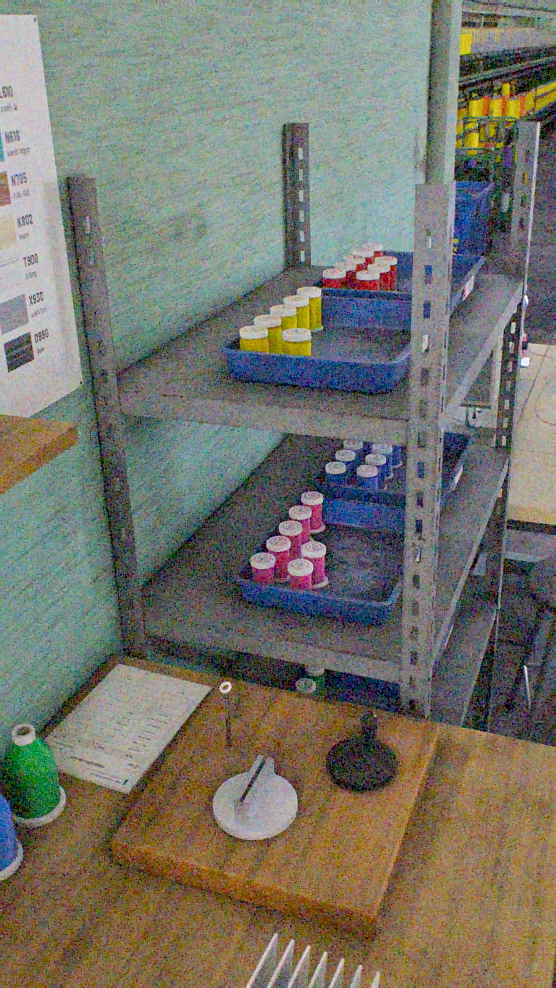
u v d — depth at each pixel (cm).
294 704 117.8
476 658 179.6
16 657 113.5
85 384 120.2
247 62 153.6
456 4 269.7
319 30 182.8
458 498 165.5
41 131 104.6
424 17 257.3
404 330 138.8
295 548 144.6
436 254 98.6
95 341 118.3
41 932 92.6
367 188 227.1
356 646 126.1
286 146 172.6
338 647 126.0
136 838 98.7
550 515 191.7
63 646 123.3
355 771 105.3
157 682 127.8
